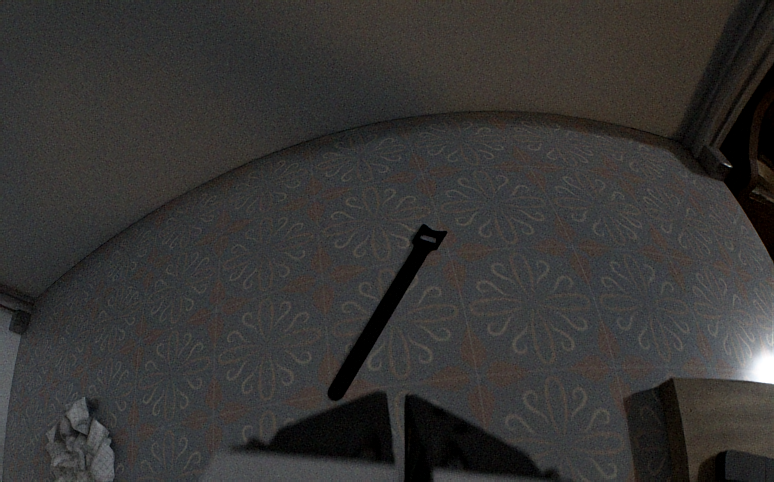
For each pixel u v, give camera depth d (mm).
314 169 231
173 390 264
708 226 94
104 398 301
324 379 216
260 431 231
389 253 204
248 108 192
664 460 134
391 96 178
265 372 232
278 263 236
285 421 224
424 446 83
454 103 173
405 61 135
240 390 239
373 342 204
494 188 175
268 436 228
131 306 298
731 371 105
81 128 166
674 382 119
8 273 331
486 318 179
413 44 114
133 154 220
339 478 69
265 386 232
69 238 313
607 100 93
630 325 142
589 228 149
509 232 172
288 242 234
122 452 283
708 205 87
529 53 85
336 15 92
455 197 186
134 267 306
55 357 353
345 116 206
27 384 382
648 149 106
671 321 128
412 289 197
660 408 135
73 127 160
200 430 250
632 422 143
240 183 261
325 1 77
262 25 101
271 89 173
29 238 285
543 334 166
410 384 195
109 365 302
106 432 292
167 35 94
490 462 76
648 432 139
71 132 165
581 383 157
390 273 203
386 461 75
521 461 77
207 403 250
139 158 228
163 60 120
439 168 190
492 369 177
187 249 276
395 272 202
